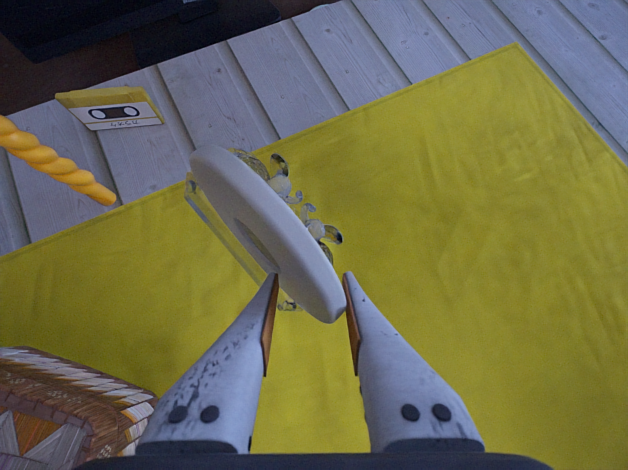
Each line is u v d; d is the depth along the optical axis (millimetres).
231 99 462
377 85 481
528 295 392
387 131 456
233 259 390
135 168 423
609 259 410
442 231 413
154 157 429
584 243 416
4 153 421
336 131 452
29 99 706
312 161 436
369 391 87
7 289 368
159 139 437
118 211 402
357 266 394
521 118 473
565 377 364
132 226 397
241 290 379
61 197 406
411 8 533
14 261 378
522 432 345
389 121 461
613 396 360
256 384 93
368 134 453
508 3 547
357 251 400
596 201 436
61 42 647
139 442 70
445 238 410
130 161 425
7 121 256
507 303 387
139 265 383
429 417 74
